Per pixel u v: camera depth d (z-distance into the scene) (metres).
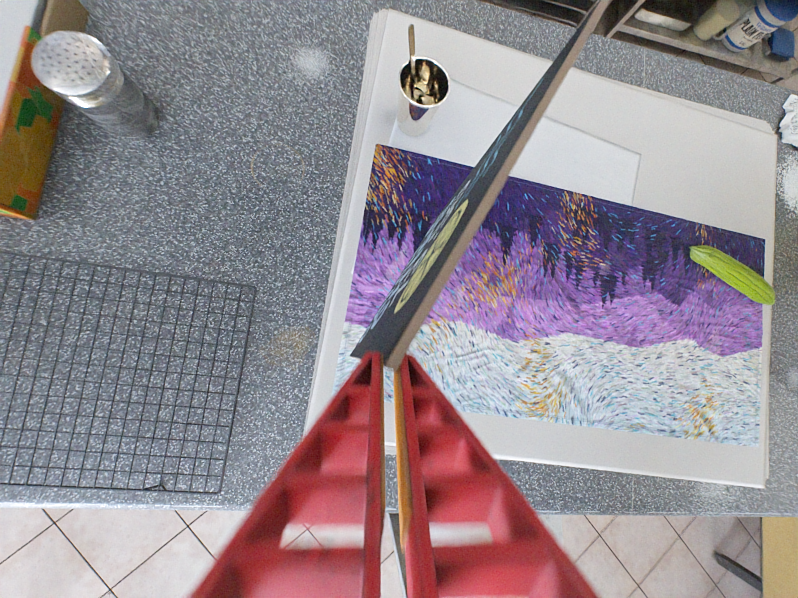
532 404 0.483
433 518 0.070
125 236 0.417
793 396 0.577
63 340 0.395
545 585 0.057
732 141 0.595
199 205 0.435
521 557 0.054
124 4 0.441
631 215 0.542
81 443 0.389
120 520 1.124
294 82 0.472
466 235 0.109
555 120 0.534
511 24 0.544
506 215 0.502
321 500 0.064
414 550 0.055
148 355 0.409
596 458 0.494
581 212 0.526
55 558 1.083
